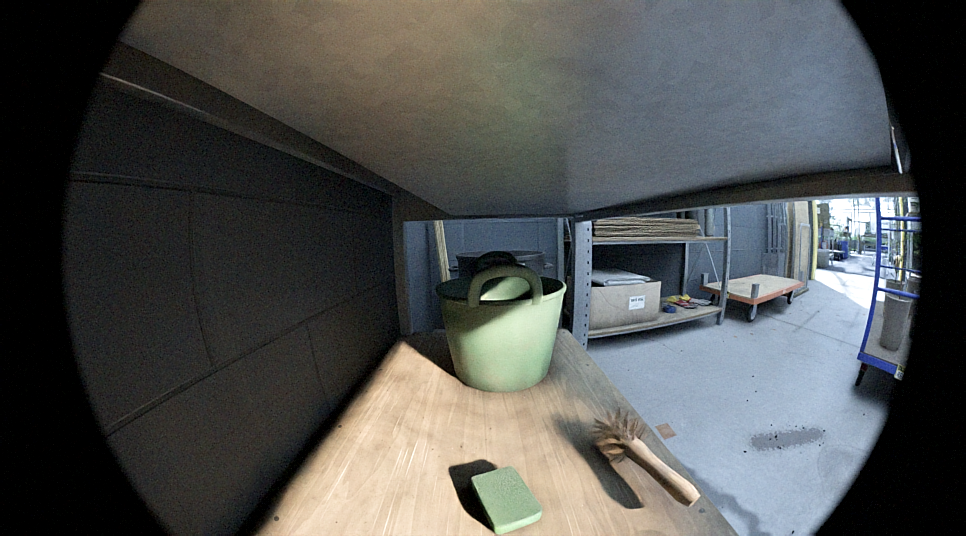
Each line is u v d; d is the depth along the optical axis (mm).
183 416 78
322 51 54
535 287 457
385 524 167
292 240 359
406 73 79
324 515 148
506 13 51
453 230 1521
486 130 145
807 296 1030
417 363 656
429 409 451
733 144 112
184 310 128
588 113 116
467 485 258
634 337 1240
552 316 525
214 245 186
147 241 78
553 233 1535
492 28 58
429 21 52
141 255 69
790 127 58
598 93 94
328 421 378
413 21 51
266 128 219
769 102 52
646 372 867
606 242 1091
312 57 55
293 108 83
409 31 55
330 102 88
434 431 383
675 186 281
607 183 300
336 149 148
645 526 133
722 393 564
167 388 71
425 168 227
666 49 53
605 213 611
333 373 444
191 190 140
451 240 1525
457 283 722
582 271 863
